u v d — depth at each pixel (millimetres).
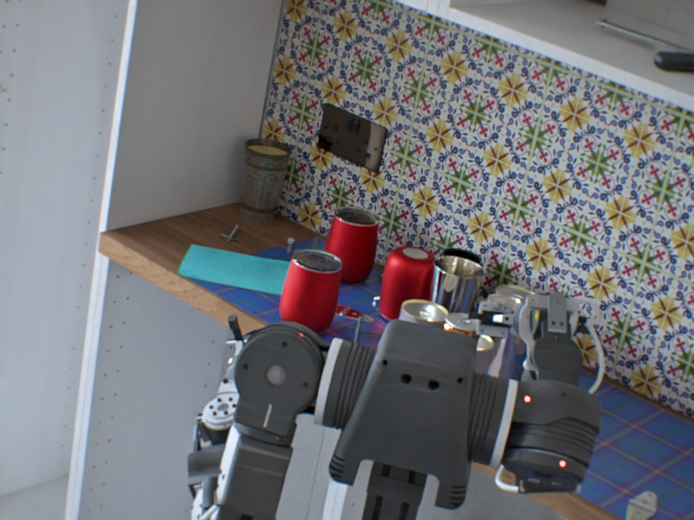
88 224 3061
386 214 2611
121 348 2675
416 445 1558
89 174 3006
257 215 2694
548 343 1837
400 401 1542
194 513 1680
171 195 2647
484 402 1558
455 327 2083
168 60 2506
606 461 2100
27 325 3034
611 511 1968
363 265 2512
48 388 3157
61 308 3094
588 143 2315
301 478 2847
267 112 2752
